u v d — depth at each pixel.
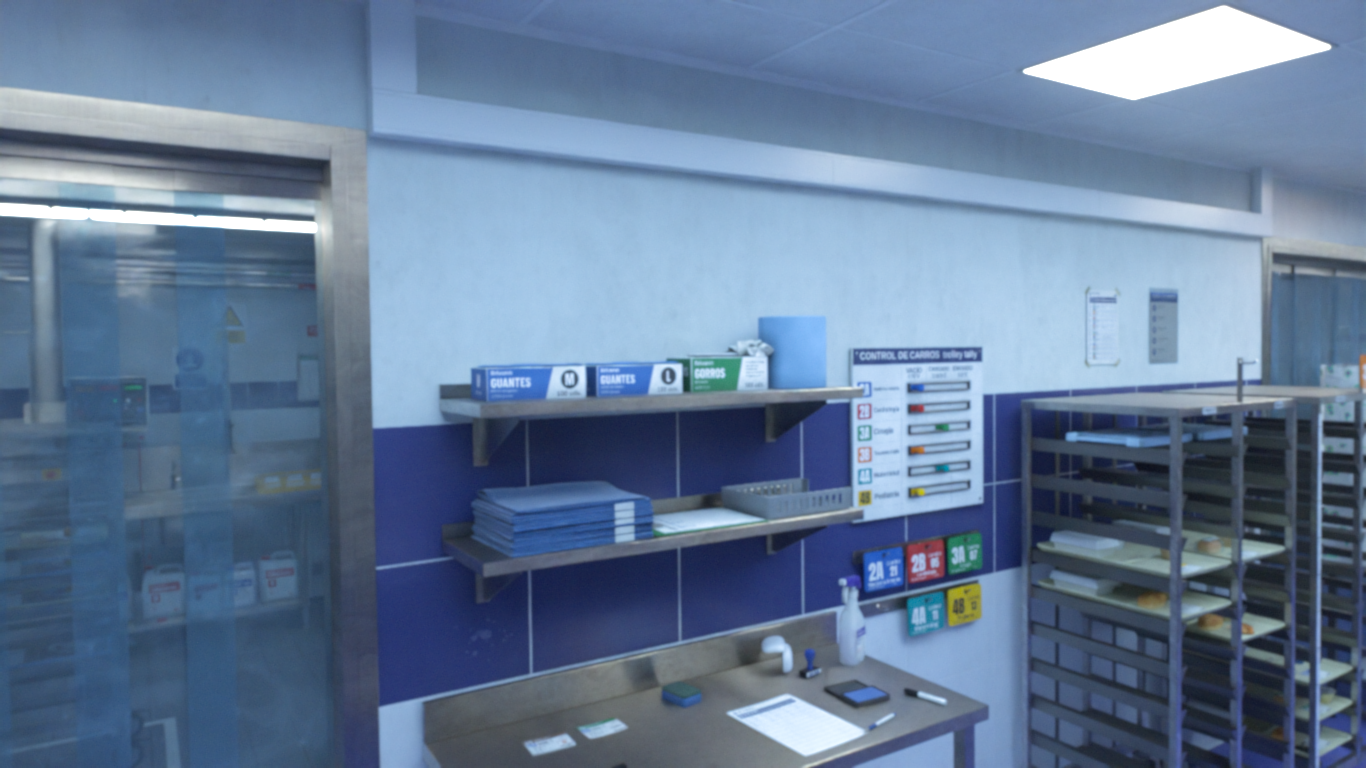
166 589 5.507
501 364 2.205
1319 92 2.889
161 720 4.418
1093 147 3.485
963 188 3.018
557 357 2.285
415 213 2.086
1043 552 3.155
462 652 2.165
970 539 3.088
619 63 2.365
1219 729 2.945
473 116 2.105
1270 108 3.079
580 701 2.304
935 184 2.945
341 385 1.993
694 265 2.503
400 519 2.080
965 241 3.101
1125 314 3.620
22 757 4.030
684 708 2.283
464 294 2.152
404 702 2.092
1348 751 3.931
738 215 2.581
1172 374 3.813
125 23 1.773
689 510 2.467
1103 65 2.565
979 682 3.181
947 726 2.199
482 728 2.164
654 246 2.433
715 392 2.262
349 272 2.003
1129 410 2.836
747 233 2.600
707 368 2.276
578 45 2.299
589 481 2.340
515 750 2.055
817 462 2.758
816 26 2.241
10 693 4.799
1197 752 3.047
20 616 3.698
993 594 3.214
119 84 1.770
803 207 2.710
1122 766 3.239
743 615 2.616
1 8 1.669
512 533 1.936
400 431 2.076
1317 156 3.886
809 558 2.748
